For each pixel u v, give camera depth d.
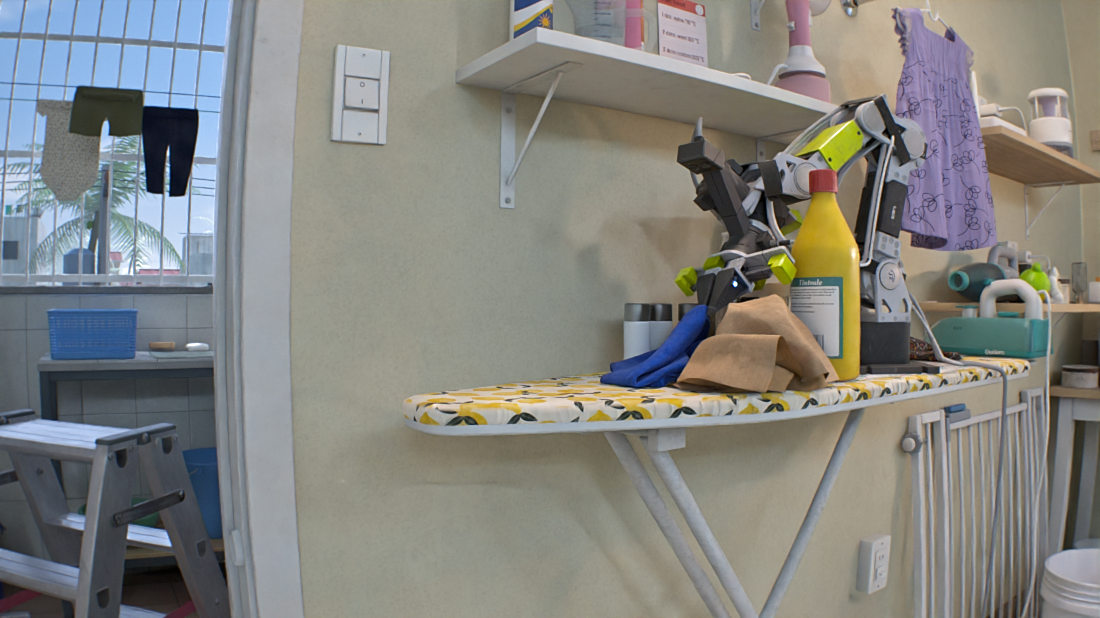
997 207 1.869
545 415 0.720
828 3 1.232
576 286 1.099
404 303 0.953
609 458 1.136
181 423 2.584
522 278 1.049
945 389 0.985
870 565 1.488
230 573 0.875
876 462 1.537
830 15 1.442
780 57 1.349
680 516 1.219
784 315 0.827
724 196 0.947
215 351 0.877
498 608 1.032
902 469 1.600
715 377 0.791
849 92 1.472
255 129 0.829
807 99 1.083
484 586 1.019
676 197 1.204
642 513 1.174
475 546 1.011
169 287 2.542
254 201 0.832
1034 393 1.972
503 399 0.754
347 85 0.894
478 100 1.006
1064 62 2.251
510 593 1.042
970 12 1.818
